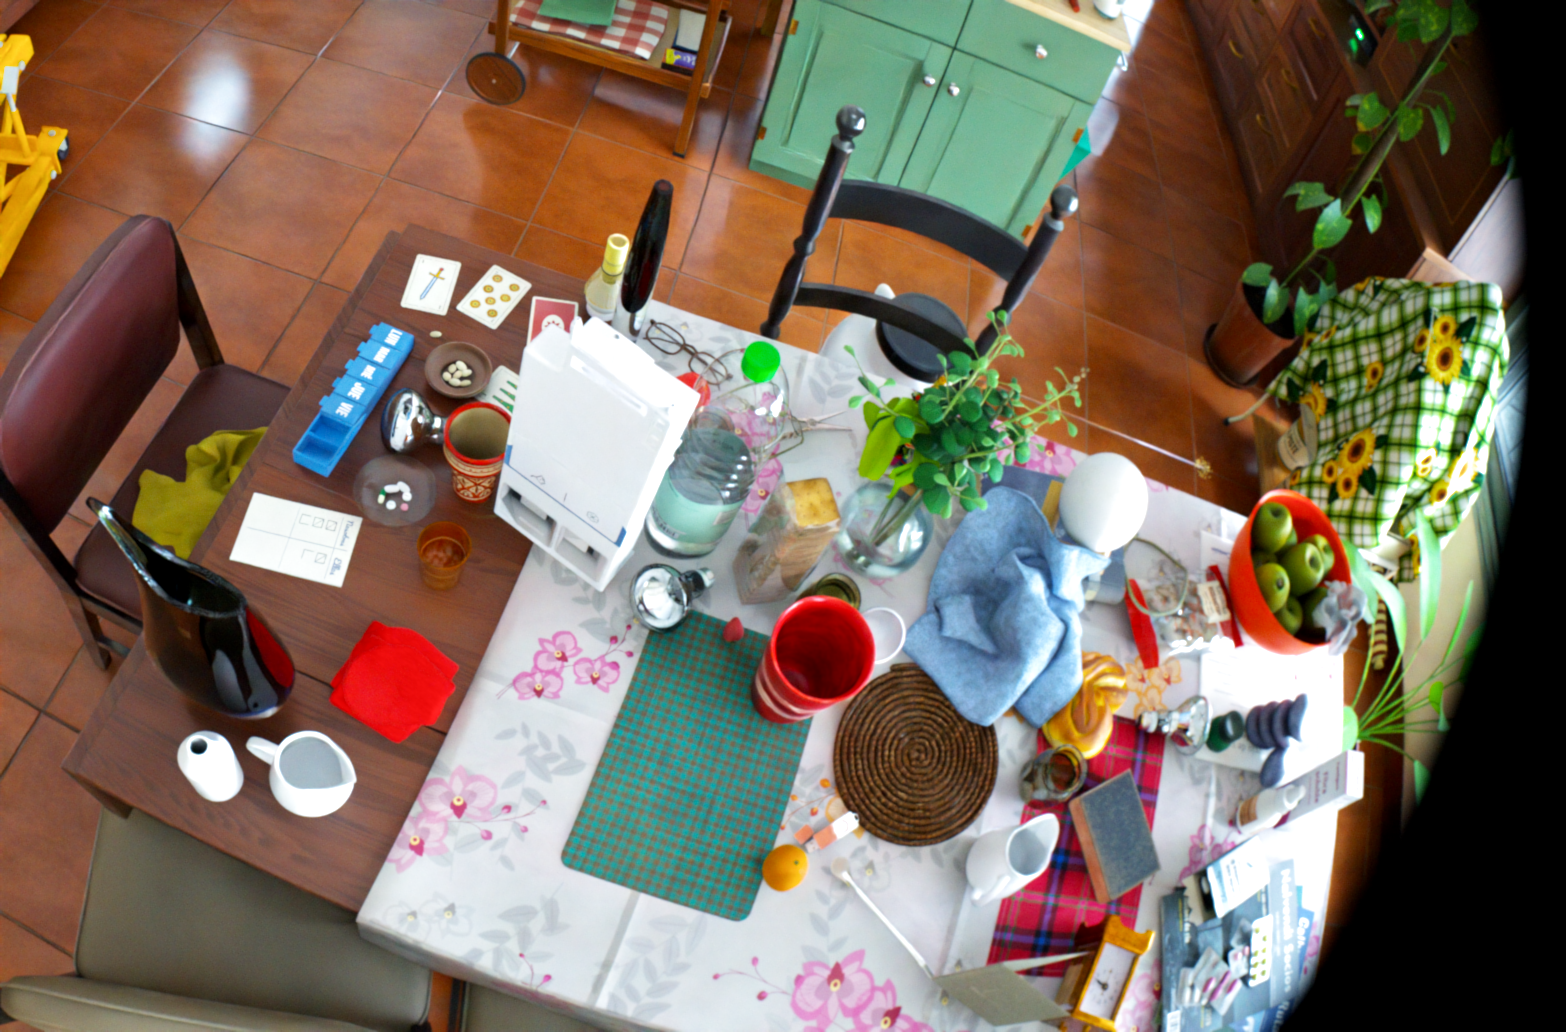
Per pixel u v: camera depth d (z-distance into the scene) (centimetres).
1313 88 214.4
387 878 92.9
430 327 137.3
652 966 85.4
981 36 198.6
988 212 230.0
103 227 254.7
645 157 267.3
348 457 125.1
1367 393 142.2
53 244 251.5
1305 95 218.7
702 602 111.4
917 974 80.7
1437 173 149.3
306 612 112.5
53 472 136.4
